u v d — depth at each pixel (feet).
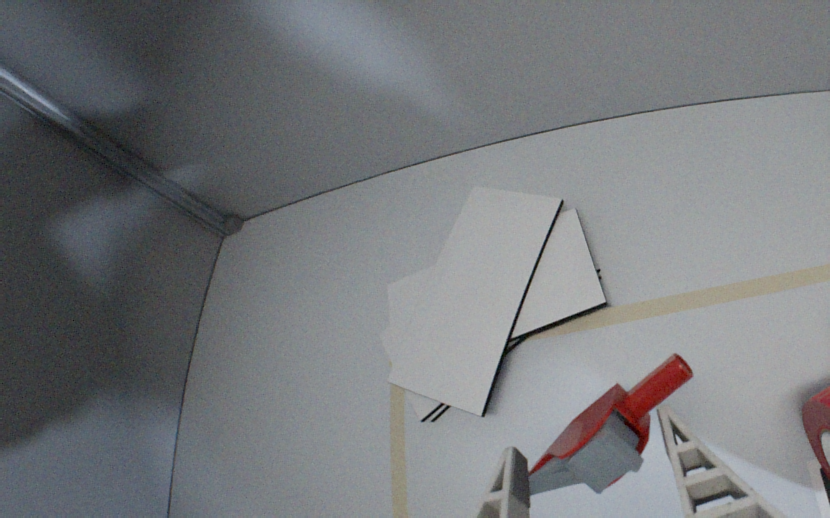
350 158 1.273
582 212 1.304
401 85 1.097
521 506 0.467
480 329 1.040
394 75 1.057
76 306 0.668
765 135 1.437
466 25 0.999
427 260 1.236
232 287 1.191
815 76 1.469
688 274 1.217
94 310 0.724
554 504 0.957
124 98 0.697
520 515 0.455
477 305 1.068
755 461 1.008
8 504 0.400
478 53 1.091
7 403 0.449
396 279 1.208
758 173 1.367
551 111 1.376
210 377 1.041
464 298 1.076
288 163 1.182
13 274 0.498
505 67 1.165
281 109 0.993
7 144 0.477
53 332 0.593
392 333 1.062
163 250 0.998
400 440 1.003
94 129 0.704
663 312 1.169
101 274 0.757
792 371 1.103
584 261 1.154
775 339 1.139
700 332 1.147
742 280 1.210
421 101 1.175
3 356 0.457
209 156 1.007
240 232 1.298
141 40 0.610
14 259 0.502
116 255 0.813
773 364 1.111
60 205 0.631
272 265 1.231
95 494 0.620
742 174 1.364
